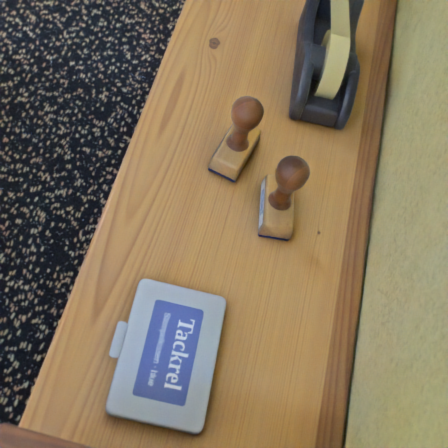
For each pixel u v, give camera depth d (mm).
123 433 487
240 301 558
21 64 1842
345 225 617
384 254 558
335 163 652
